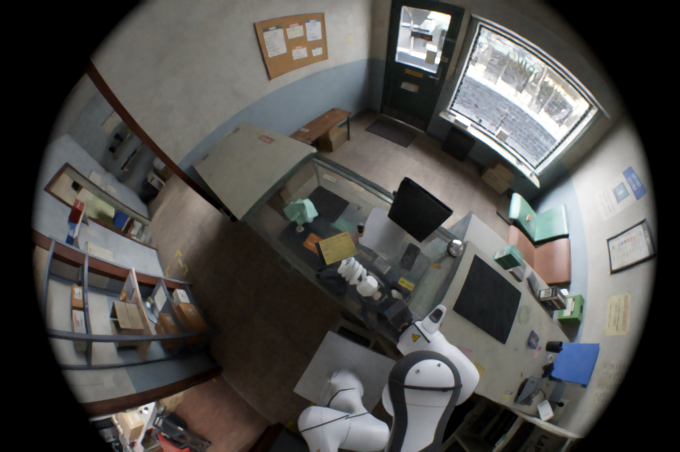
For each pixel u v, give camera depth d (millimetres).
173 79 432
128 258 1018
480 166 2061
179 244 1775
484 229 810
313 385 572
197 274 1616
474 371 179
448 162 2108
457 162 2116
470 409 658
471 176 2017
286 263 1649
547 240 980
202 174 927
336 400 385
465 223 826
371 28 1175
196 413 903
